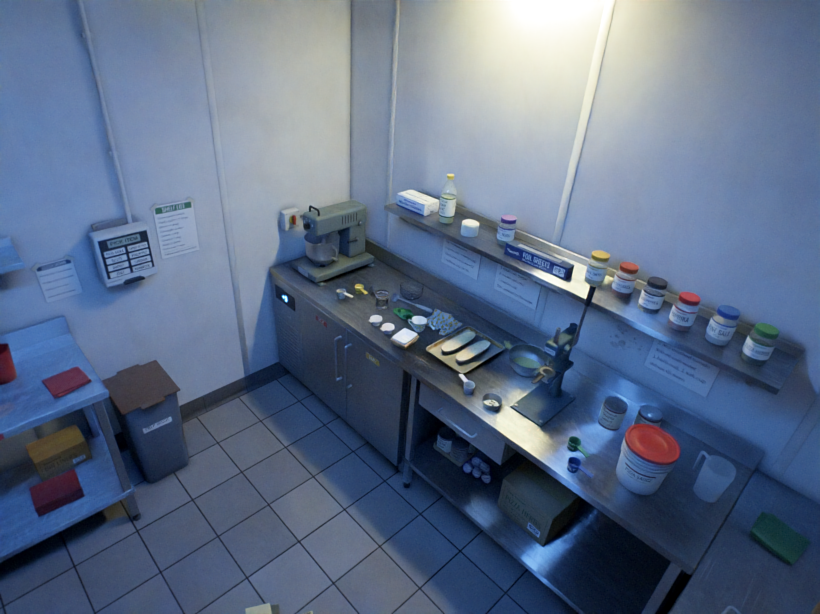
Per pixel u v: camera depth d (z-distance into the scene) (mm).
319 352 3227
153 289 2865
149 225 2701
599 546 2529
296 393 3671
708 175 1921
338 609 2430
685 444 2237
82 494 2562
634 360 2401
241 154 2890
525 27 2248
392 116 3017
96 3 2150
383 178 3260
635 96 2015
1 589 2395
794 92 1655
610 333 2447
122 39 2269
